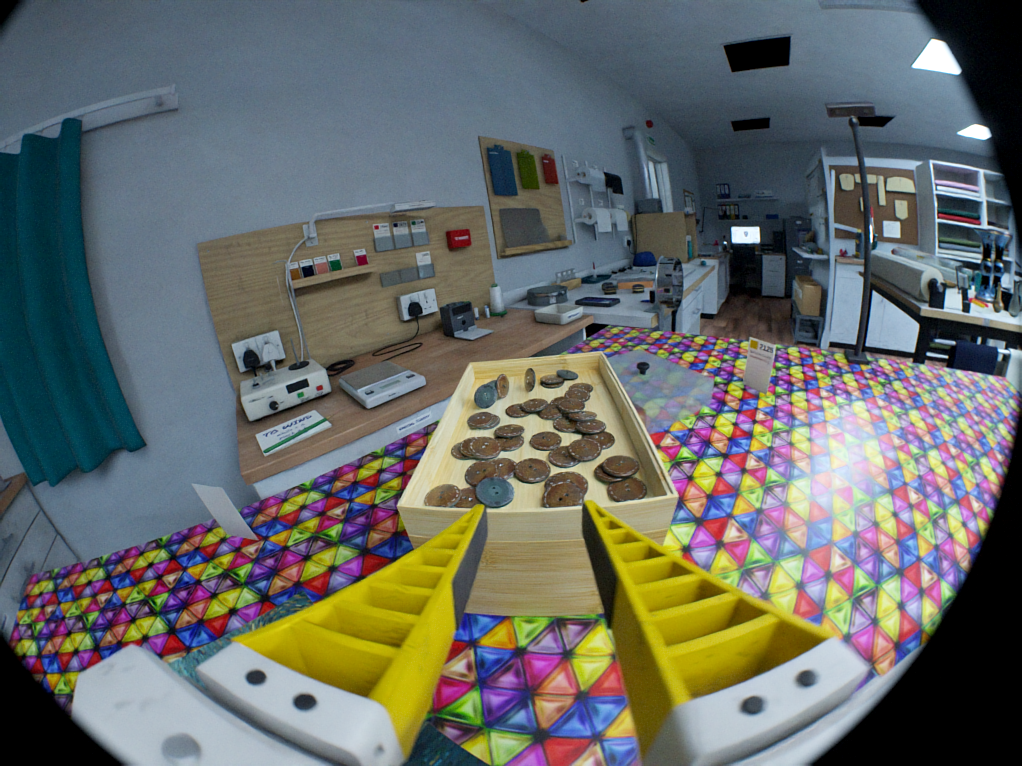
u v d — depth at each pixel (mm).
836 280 1700
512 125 1459
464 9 1166
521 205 1528
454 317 1078
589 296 1424
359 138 989
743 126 2916
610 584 70
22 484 253
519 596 193
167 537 273
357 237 1005
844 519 146
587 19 1372
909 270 479
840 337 1752
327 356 983
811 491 205
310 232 880
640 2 1106
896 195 1061
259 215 823
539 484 214
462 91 1238
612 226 2190
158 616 151
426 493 220
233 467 820
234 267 767
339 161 960
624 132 2320
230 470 813
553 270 1763
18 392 271
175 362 699
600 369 378
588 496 192
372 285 1061
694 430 395
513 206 1492
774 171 3478
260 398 626
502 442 269
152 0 342
